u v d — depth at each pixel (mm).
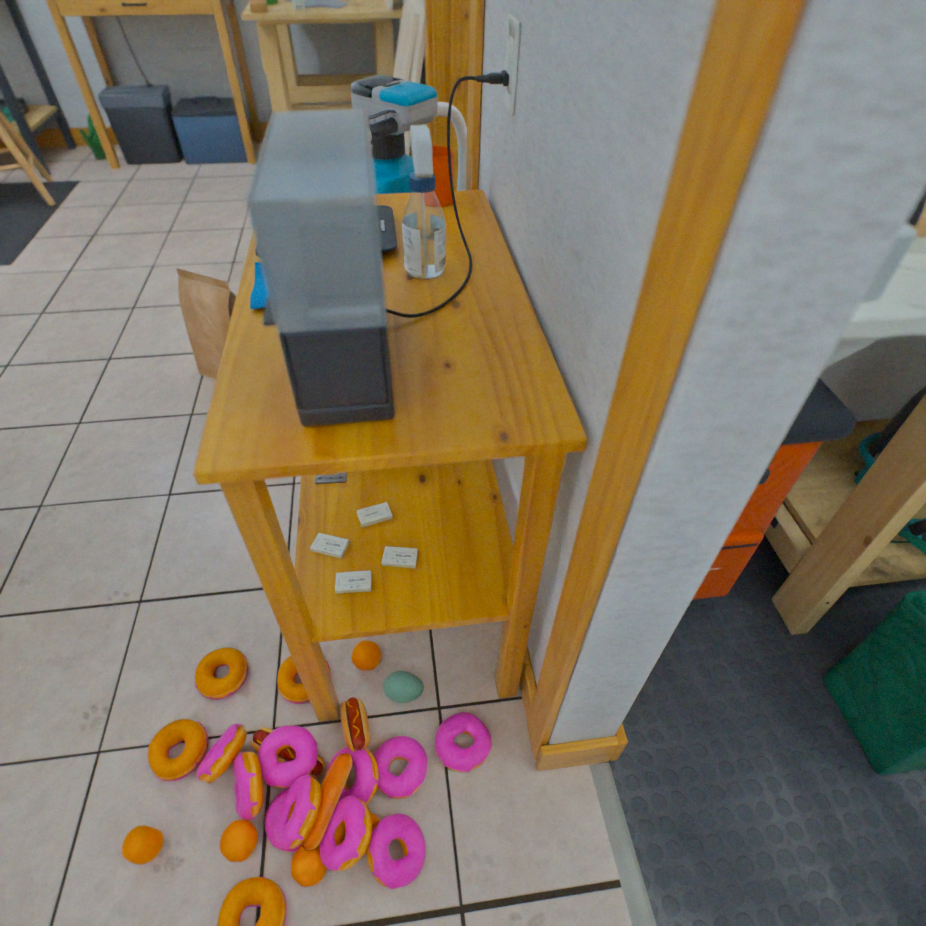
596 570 636
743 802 1037
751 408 479
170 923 912
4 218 2663
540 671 1042
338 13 2284
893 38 298
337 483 1131
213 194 2882
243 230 2608
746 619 1288
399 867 922
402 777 1027
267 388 696
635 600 686
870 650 1052
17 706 1142
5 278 2294
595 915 924
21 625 1263
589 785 1054
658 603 699
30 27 2957
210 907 927
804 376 461
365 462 620
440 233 836
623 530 589
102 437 1672
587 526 647
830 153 336
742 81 315
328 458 616
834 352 608
